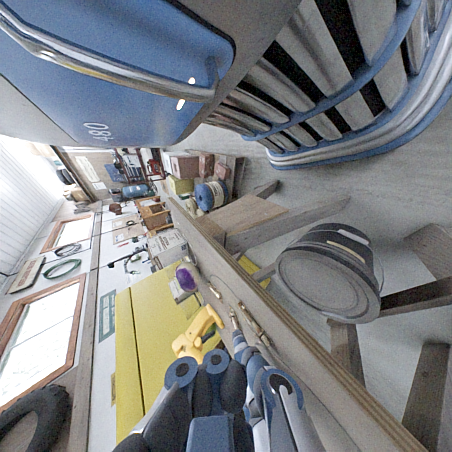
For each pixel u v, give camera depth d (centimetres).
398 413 66.6
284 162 53.1
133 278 248.4
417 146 36.9
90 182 459.1
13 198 312.4
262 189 56.7
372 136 31.2
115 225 381.5
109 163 464.1
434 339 47.4
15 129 10.5
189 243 35.3
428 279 43.6
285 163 53.0
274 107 21.8
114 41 5.5
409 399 38.6
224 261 19.4
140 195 538.2
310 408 14.3
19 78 6.3
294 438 5.3
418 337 50.6
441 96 26.7
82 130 11.7
